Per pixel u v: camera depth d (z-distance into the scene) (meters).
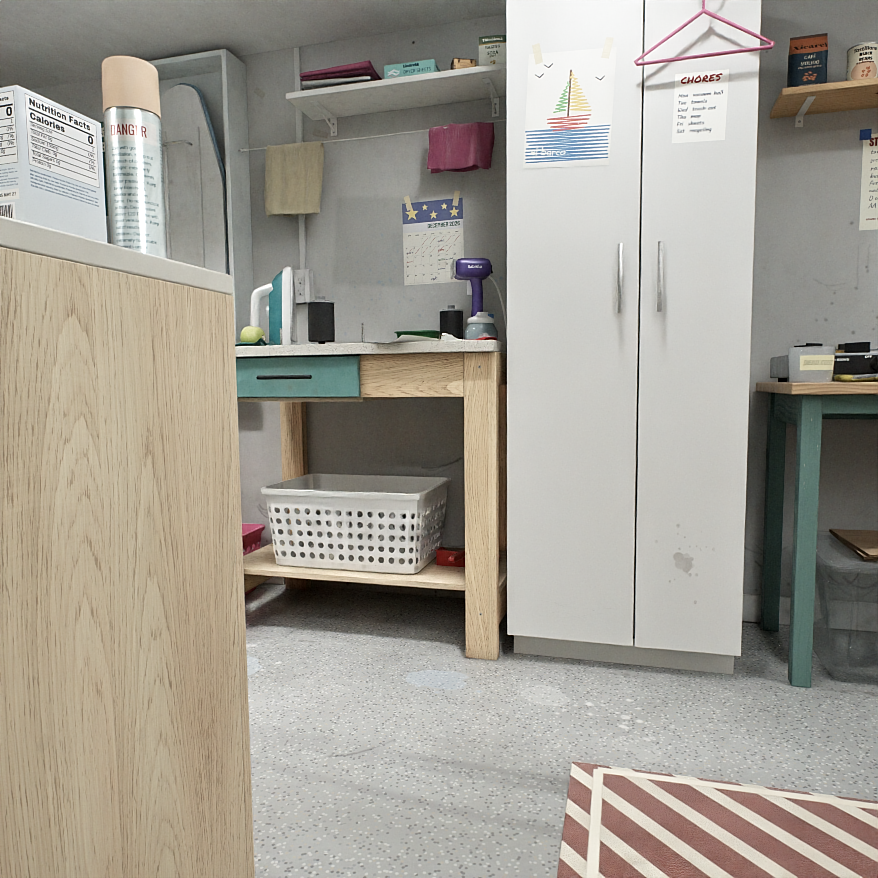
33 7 2.236
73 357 0.584
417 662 1.893
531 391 1.813
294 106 2.455
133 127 0.722
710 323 1.678
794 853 1.109
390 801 1.267
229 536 0.815
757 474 2.144
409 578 2.013
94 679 0.613
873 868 1.073
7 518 0.525
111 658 0.633
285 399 2.014
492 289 2.319
